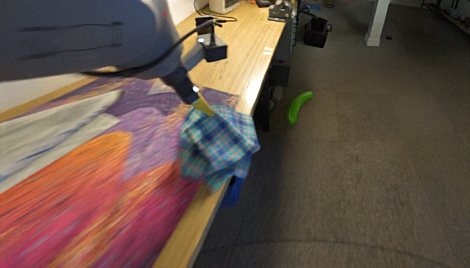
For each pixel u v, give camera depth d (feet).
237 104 1.661
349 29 9.435
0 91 1.329
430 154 3.379
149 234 0.855
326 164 3.122
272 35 3.078
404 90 5.590
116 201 0.935
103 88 1.462
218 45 1.086
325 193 2.589
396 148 3.555
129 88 1.474
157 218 0.883
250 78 2.064
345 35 8.781
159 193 0.941
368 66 6.707
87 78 1.552
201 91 1.677
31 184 1.033
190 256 0.811
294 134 3.756
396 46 8.357
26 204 0.983
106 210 0.920
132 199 0.933
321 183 2.736
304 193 2.552
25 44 0.439
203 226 0.859
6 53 0.436
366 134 3.952
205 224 0.864
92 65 0.525
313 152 3.369
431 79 6.187
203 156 1.063
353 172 2.989
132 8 0.540
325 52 7.241
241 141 1.214
